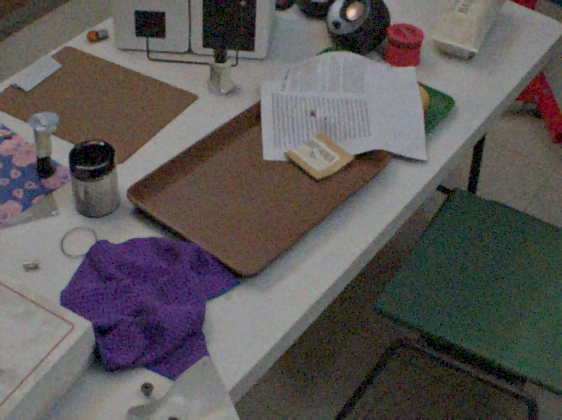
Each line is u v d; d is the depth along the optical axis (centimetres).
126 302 120.8
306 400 201.7
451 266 170.9
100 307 119.8
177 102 156.9
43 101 155.7
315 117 151.1
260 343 119.1
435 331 158.9
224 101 158.2
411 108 152.8
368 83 157.1
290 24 178.7
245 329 120.7
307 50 171.7
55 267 127.1
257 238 133.2
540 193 258.6
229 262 125.5
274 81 160.4
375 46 169.9
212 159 146.0
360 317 220.7
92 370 114.1
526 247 175.6
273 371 207.4
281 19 179.9
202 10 161.8
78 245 130.6
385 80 157.6
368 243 133.9
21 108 154.0
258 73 165.1
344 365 209.6
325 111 152.0
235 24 163.3
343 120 150.1
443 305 163.4
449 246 174.8
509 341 157.6
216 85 159.3
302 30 177.2
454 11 168.2
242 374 115.2
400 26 169.0
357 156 148.2
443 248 174.3
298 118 151.8
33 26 313.6
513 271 170.6
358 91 155.7
